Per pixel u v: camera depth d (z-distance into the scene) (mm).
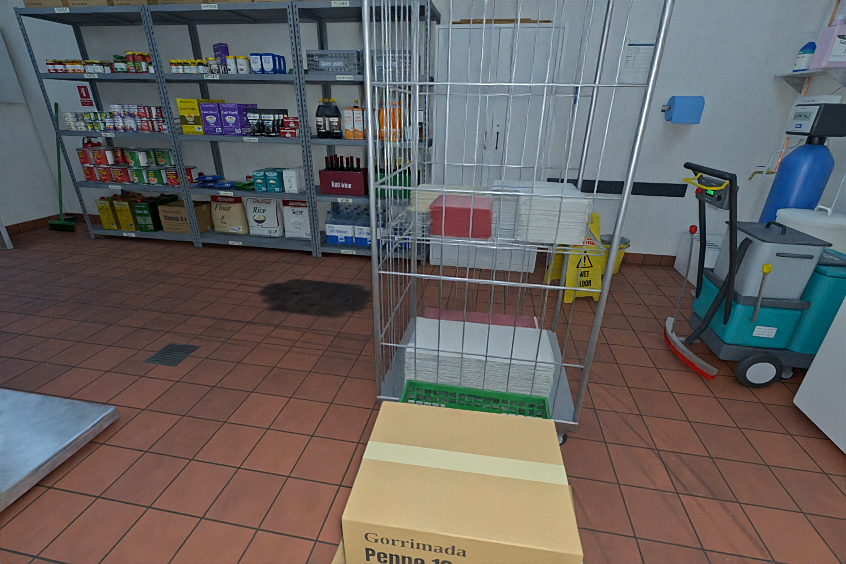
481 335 1703
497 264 3324
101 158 3599
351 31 3224
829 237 2156
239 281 3027
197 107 3236
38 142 4142
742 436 1652
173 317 2492
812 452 1580
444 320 1827
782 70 2835
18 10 3136
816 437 1655
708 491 1406
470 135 2957
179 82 3634
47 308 2570
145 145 3958
